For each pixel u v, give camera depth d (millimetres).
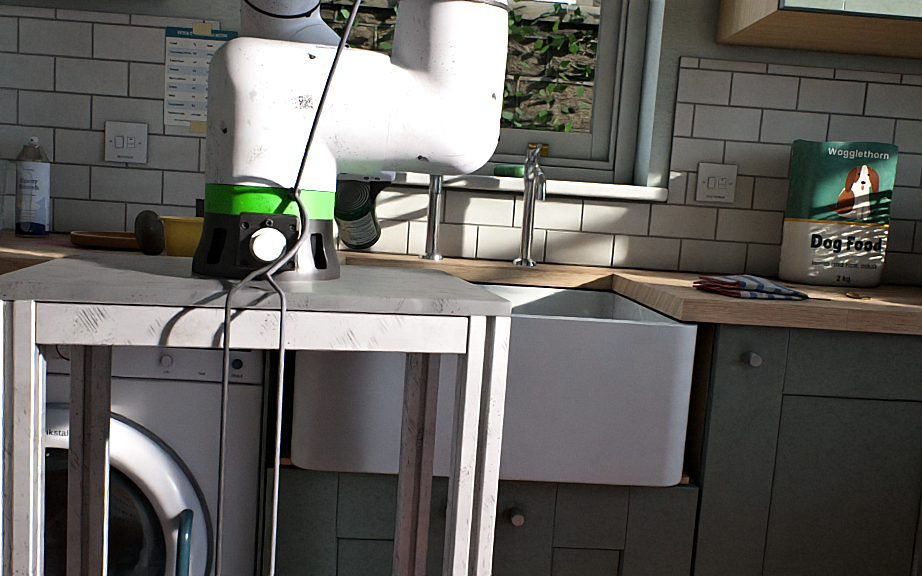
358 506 1257
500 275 1640
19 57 1701
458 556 786
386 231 1780
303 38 1063
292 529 1255
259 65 796
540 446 1200
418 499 1097
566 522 1276
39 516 720
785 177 1810
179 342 705
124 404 1241
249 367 1239
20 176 1546
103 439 992
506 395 1188
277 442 695
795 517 1301
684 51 1774
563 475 1207
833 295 1448
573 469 1206
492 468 782
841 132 1803
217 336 712
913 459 1299
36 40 1698
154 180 1743
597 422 1200
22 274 721
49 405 1243
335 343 736
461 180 1749
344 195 1345
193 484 1269
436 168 880
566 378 1189
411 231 1783
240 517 1270
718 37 1757
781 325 1222
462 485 778
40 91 1713
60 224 1745
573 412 1196
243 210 807
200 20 1709
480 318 761
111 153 1724
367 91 815
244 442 1257
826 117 1797
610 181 1929
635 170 1912
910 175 1822
